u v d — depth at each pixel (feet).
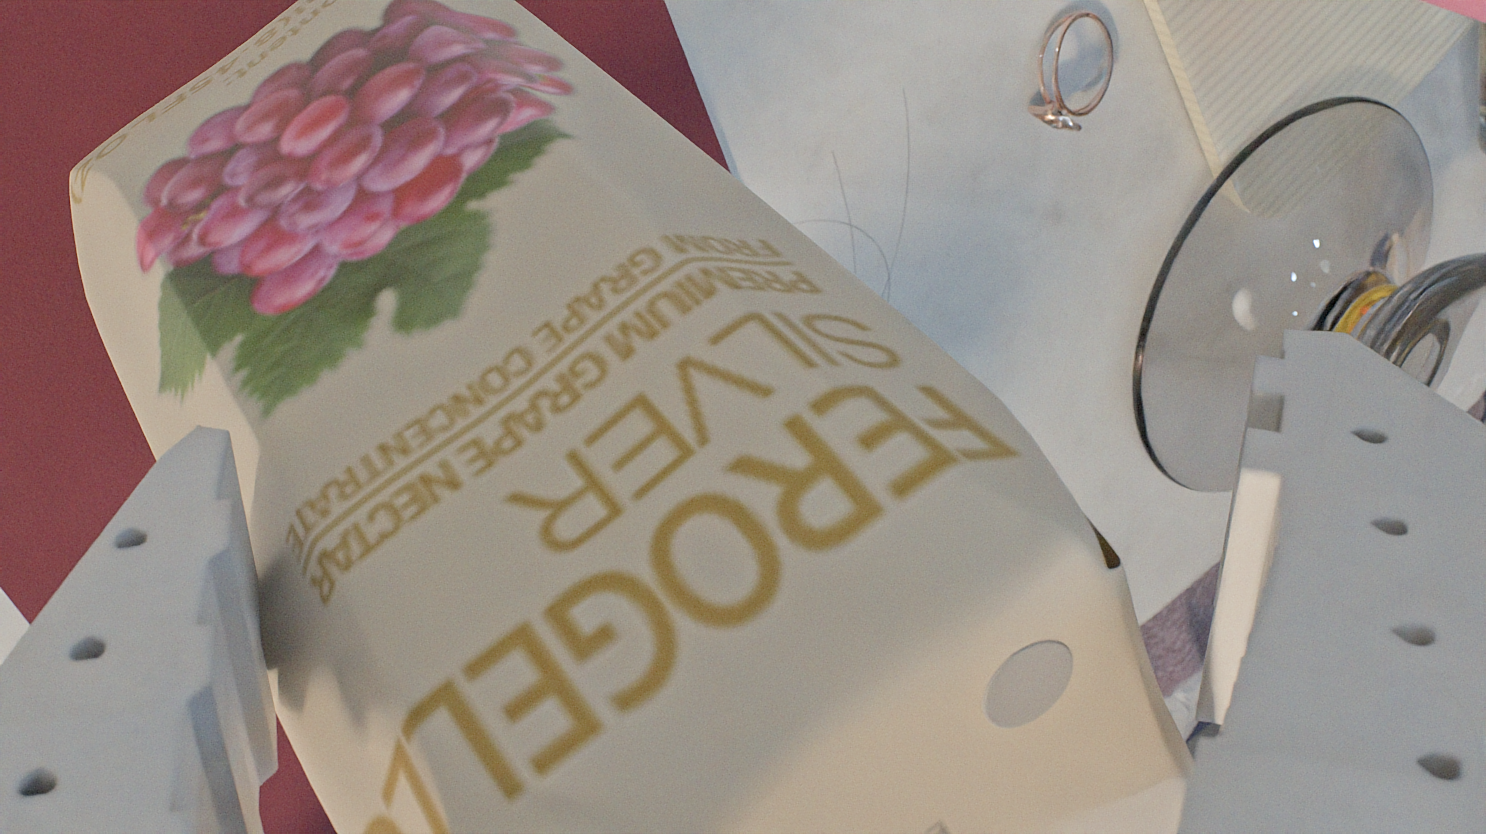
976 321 1.067
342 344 0.375
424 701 0.300
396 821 0.303
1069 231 1.079
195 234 0.428
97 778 0.250
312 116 0.446
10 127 0.713
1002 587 0.285
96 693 0.268
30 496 0.784
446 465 0.337
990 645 0.286
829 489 0.300
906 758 0.291
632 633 0.297
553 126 0.401
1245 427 0.349
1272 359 0.356
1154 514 1.240
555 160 0.389
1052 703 0.300
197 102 0.482
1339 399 0.341
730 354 0.327
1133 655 0.306
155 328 0.427
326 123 0.441
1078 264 1.095
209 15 0.741
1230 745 0.200
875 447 0.302
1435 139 1.249
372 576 0.324
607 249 0.360
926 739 0.290
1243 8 1.061
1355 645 0.267
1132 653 0.305
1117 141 1.070
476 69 0.428
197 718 0.270
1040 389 1.122
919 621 0.286
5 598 0.800
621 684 0.293
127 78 0.732
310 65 0.464
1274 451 0.322
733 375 0.323
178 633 0.282
